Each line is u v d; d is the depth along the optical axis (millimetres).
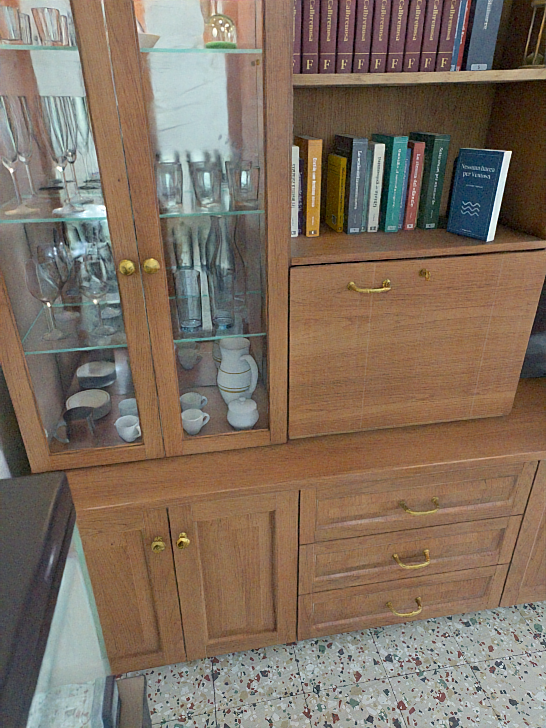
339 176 1285
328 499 1284
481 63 1170
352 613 1495
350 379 1289
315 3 1030
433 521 1376
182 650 1433
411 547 1413
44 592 428
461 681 1490
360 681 1489
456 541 1433
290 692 1464
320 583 1410
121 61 902
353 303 1193
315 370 1259
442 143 1254
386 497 1311
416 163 1275
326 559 1376
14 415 1342
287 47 936
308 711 1420
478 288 1234
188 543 1217
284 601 1417
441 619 1660
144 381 1190
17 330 1088
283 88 964
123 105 932
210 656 1467
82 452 1249
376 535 1363
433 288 1212
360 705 1433
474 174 1215
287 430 1346
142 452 1279
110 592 1286
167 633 1391
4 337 1086
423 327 1257
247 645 1475
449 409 1390
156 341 1150
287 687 1476
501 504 1394
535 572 1558
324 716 1409
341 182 1288
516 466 1335
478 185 1212
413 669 1519
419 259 1179
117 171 978
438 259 1180
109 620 1330
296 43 1055
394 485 1291
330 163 1349
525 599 1606
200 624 1399
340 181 1286
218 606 1382
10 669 350
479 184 1209
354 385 1300
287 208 1066
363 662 1537
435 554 1441
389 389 1325
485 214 1213
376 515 1338
